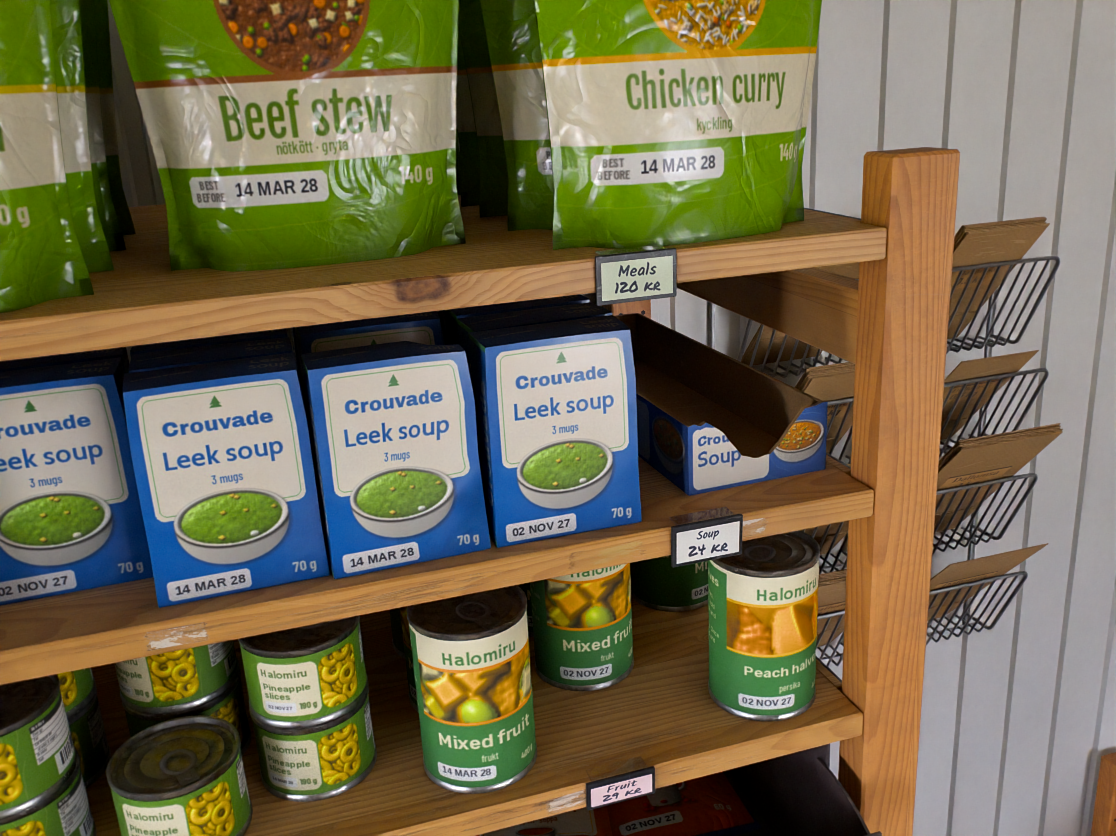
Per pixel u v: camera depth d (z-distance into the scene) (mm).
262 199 528
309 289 484
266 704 599
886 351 591
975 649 1392
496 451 553
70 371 526
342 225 542
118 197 706
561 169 545
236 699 652
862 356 613
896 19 1090
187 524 515
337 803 611
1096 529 1396
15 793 537
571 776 624
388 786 624
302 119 519
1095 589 1429
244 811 592
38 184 466
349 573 544
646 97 521
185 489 510
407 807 605
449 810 600
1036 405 1309
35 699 555
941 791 1451
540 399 551
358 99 525
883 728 675
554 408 555
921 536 638
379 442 531
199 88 510
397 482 541
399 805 607
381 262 546
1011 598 1263
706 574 807
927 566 647
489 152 691
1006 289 1235
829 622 1200
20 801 539
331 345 592
